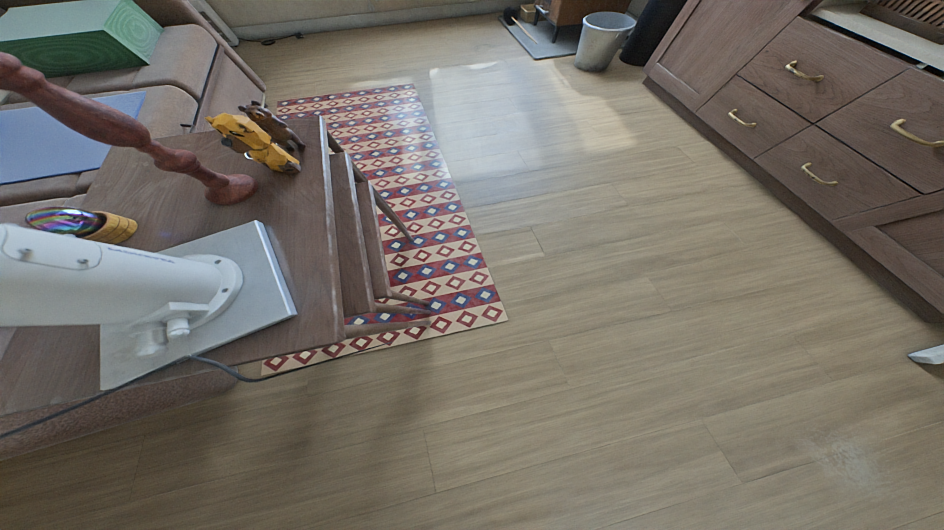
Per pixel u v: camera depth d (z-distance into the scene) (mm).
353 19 1727
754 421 660
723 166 1097
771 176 1007
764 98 919
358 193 537
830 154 814
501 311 802
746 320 784
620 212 987
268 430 665
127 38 792
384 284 437
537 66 1505
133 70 821
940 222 676
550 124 1247
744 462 621
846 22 720
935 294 716
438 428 662
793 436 644
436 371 727
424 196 1032
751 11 881
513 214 989
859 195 786
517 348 754
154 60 845
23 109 716
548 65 1509
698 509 582
